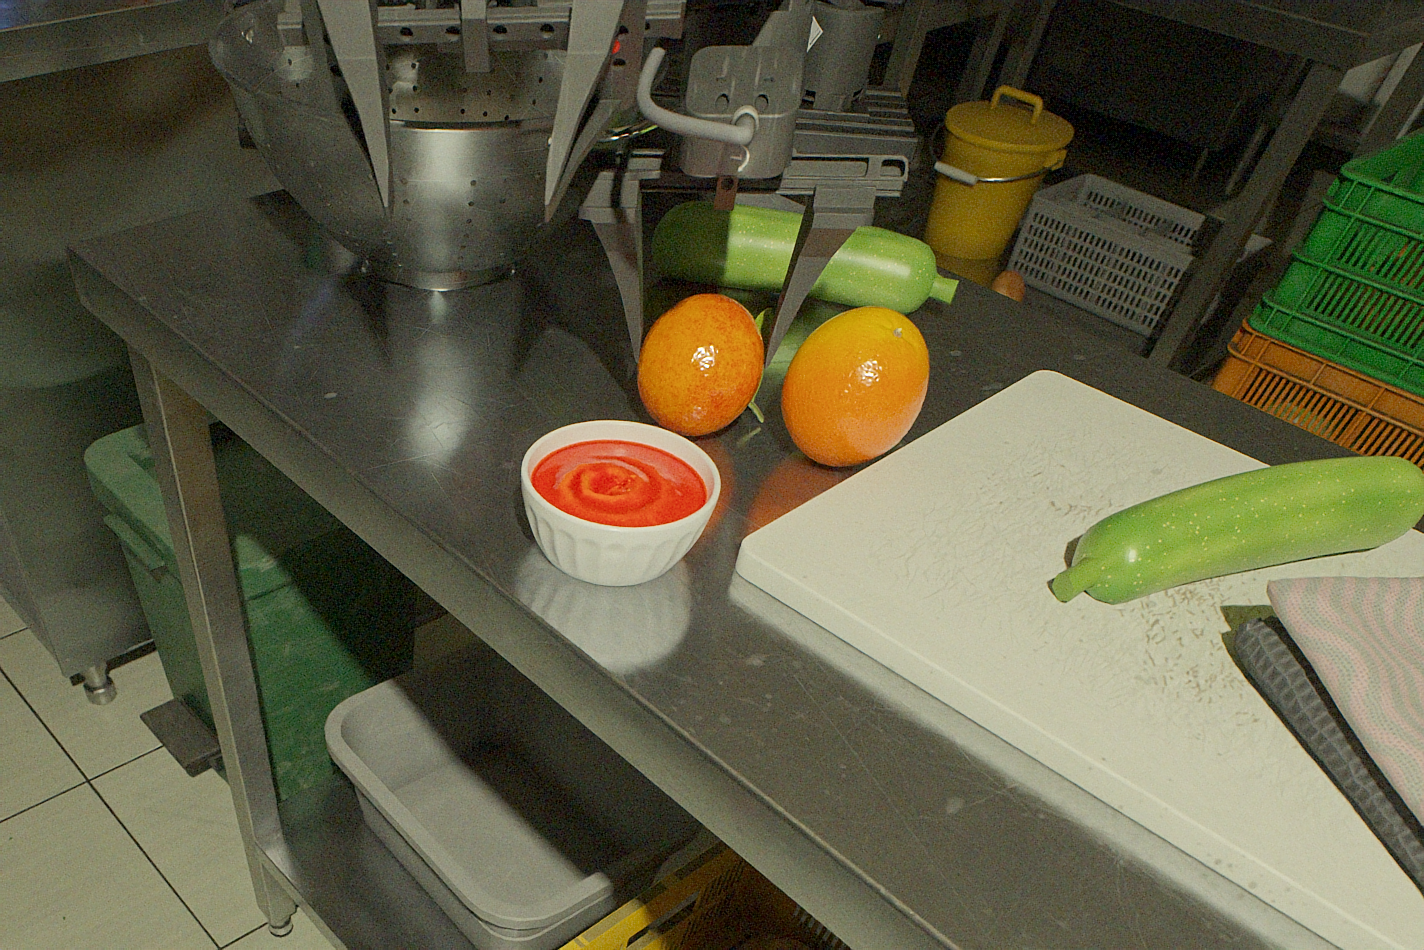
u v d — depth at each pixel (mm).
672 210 697
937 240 2283
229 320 679
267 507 1245
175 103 1144
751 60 435
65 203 1143
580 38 411
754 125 406
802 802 445
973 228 2223
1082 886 421
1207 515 486
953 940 404
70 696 1694
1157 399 651
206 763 1615
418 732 1247
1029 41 2160
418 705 1220
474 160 583
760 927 1182
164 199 1202
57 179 1123
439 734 1271
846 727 472
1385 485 499
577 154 442
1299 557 517
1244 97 2858
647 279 729
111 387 1311
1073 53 3092
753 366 564
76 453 1340
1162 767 441
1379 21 1471
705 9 464
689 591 526
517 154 585
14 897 1457
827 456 572
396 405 623
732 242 688
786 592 517
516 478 581
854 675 493
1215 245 1754
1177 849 434
